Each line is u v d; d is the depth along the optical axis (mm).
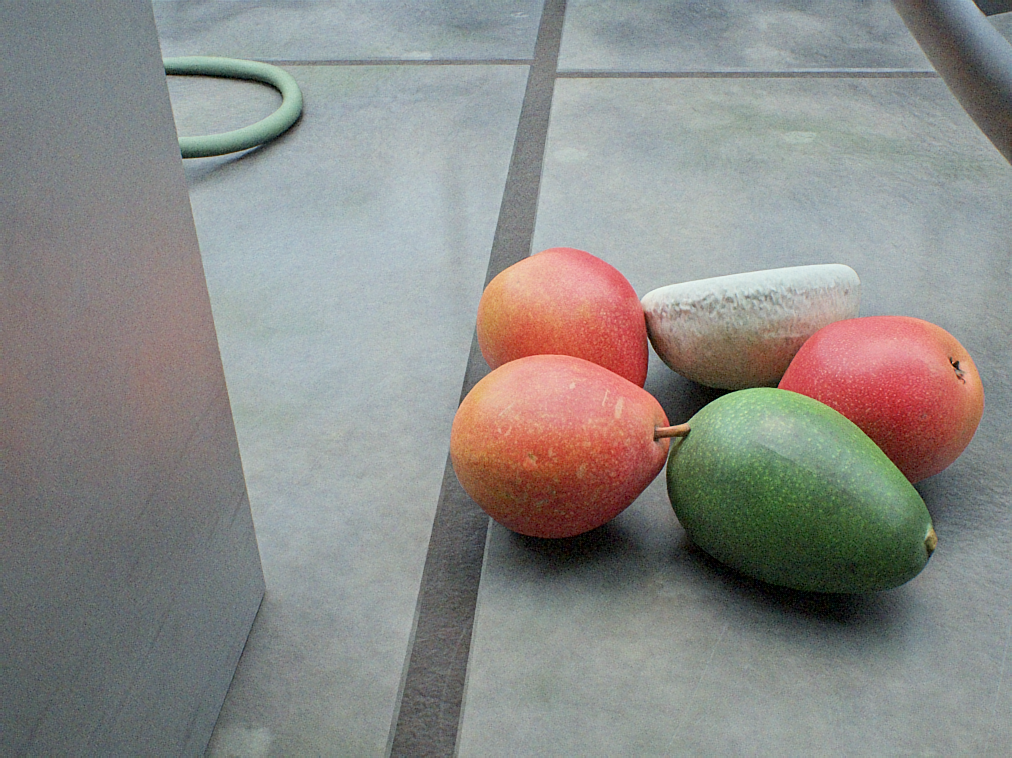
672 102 870
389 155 795
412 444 506
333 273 647
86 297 277
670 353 499
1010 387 529
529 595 423
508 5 1119
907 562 387
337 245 677
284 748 368
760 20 1049
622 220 695
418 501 472
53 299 260
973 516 453
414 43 1020
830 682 384
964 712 371
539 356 432
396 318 601
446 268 648
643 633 405
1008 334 569
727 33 1017
